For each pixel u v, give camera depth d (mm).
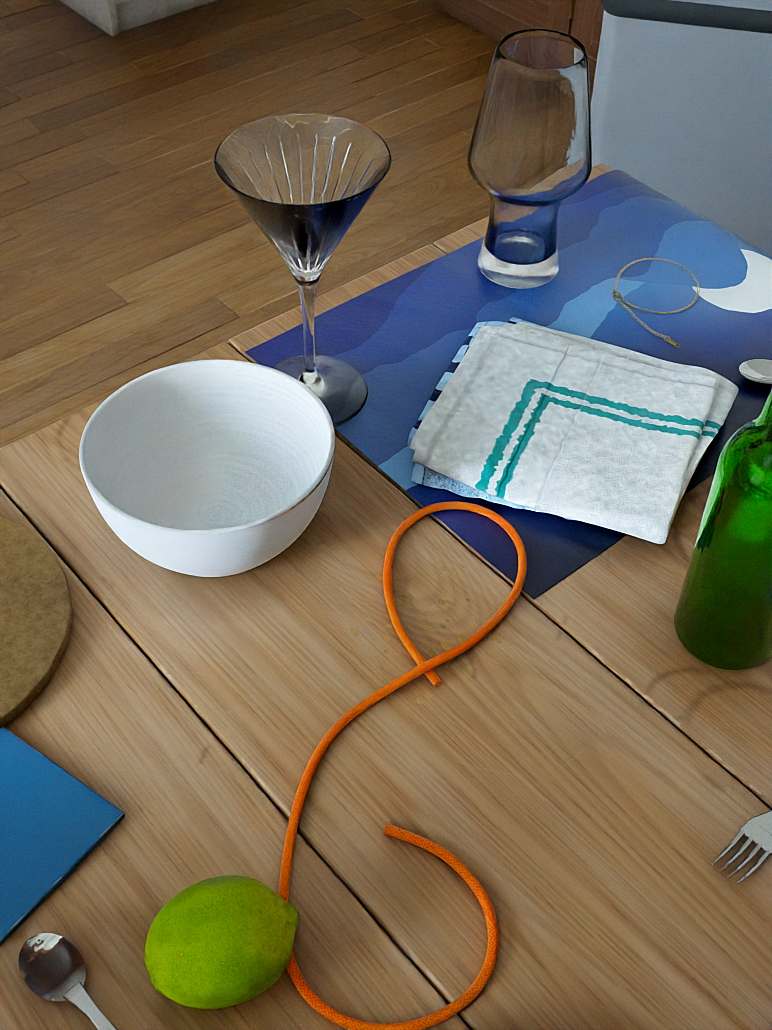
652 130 1748
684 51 1660
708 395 844
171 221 2353
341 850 636
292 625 736
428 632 734
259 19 2945
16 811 642
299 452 792
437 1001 582
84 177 2454
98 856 631
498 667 717
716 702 702
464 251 1000
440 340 921
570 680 711
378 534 787
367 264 2267
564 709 698
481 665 718
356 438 846
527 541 784
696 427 821
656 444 812
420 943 602
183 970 544
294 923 575
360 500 807
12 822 638
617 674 716
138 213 2369
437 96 2701
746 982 591
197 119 2617
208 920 549
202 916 550
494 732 686
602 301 957
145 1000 580
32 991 582
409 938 604
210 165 2492
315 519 795
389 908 614
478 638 725
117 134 2570
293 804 649
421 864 631
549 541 784
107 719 688
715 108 1707
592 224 1030
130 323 2137
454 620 740
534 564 771
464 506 798
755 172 1761
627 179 1073
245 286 2215
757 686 710
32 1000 579
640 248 1006
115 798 654
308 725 688
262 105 2661
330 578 761
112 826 639
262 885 573
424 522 795
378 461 832
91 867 627
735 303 957
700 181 1789
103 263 2256
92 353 2079
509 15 2794
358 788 661
